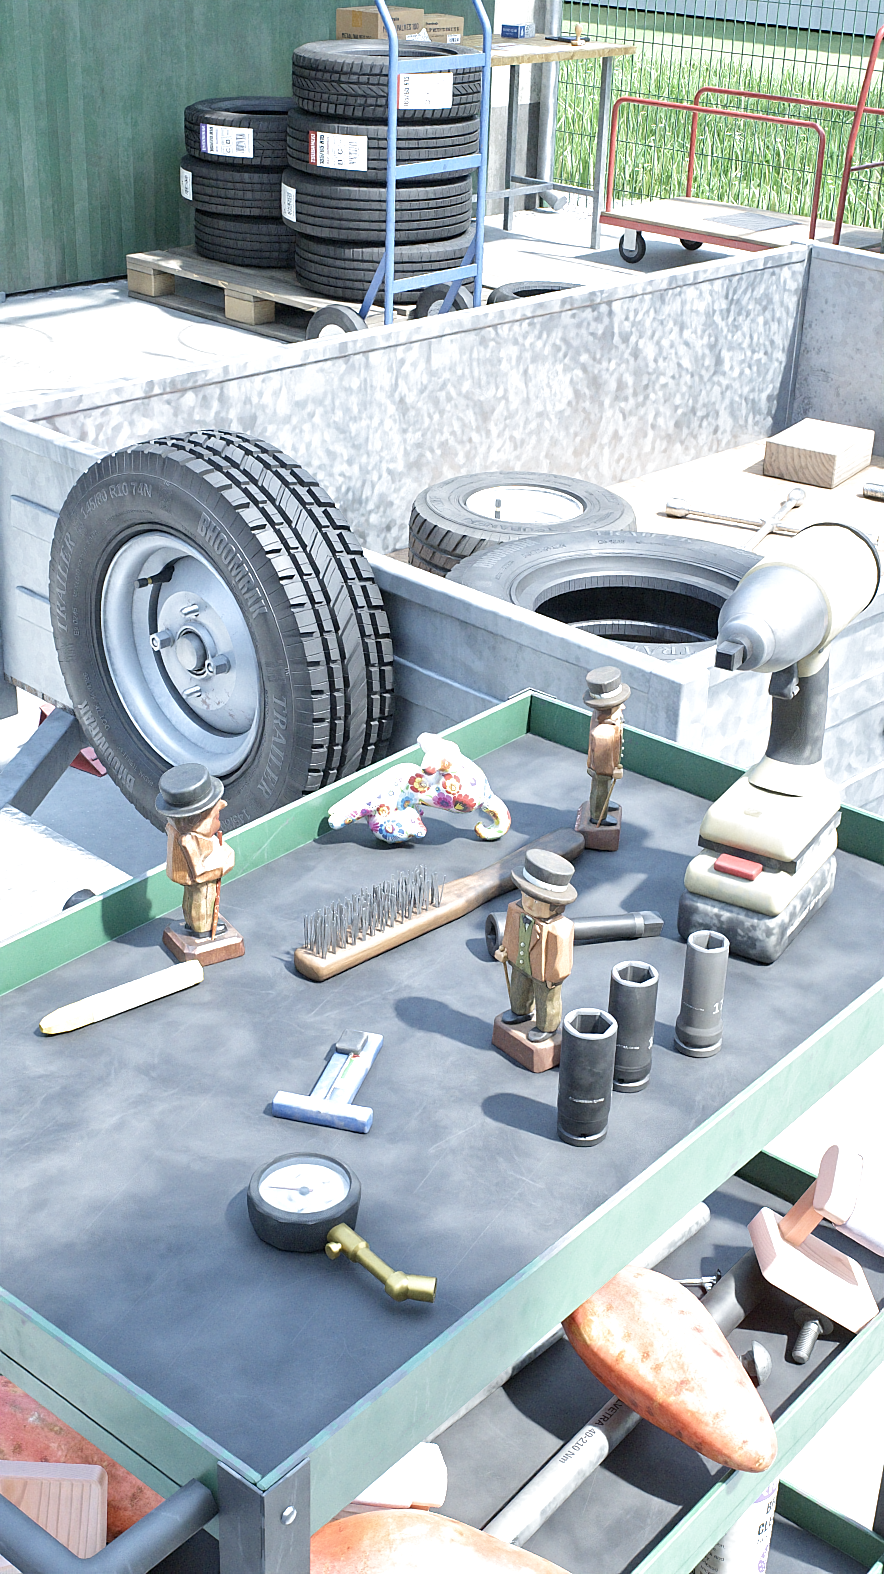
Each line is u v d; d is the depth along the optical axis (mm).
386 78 5826
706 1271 1546
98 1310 997
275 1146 1124
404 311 6098
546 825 1494
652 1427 1393
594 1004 1270
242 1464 861
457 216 6157
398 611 2110
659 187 8732
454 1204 1082
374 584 2076
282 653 2022
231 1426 928
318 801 1456
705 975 1192
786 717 1327
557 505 3099
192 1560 1275
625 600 2560
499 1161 1118
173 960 1302
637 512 3482
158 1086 1173
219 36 6922
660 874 1430
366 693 2084
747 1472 1328
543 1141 1136
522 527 2924
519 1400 1413
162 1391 947
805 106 11819
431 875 1338
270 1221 1032
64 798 3333
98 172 6746
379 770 1503
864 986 1300
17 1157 1108
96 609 2269
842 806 1464
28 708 3661
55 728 2610
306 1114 1141
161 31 6751
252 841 1410
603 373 3489
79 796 3342
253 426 2923
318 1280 1023
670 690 1837
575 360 3419
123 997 1238
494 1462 1359
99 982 1275
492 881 1383
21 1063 1191
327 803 1465
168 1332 984
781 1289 1529
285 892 1389
